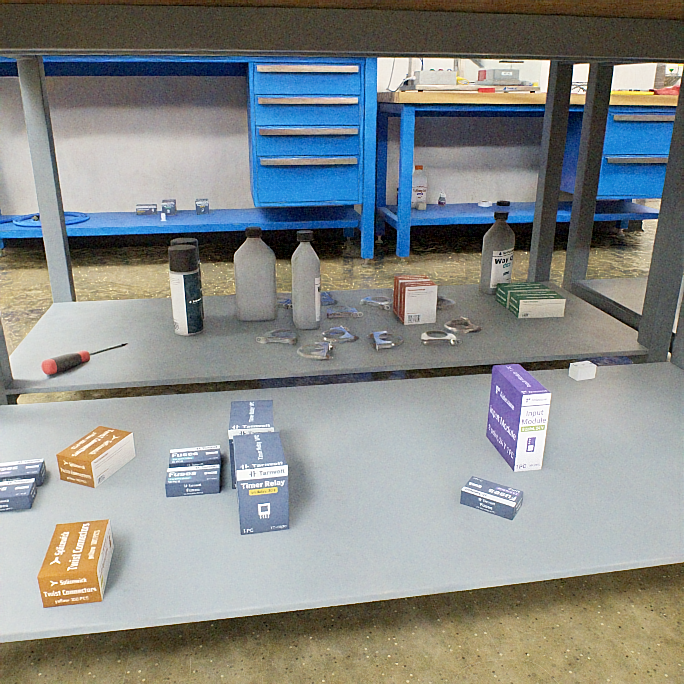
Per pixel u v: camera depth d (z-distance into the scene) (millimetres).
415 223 3063
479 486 879
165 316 1624
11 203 3198
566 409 1146
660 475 945
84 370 1302
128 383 1252
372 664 886
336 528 828
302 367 1321
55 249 1698
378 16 990
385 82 3288
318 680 861
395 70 3275
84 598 699
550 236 1914
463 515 855
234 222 2936
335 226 2995
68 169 3187
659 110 2943
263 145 2701
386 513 859
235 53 1084
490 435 1035
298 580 738
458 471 956
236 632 939
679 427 1083
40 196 1646
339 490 909
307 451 1009
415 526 833
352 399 1182
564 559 772
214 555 778
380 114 3214
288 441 1038
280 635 934
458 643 921
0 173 3141
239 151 3290
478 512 861
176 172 3276
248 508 802
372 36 999
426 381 1258
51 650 904
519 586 1030
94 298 2494
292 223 2958
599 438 1048
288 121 2684
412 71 2948
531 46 1042
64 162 3172
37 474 906
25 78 1547
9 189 3173
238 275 1544
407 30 1004
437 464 974
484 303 1734
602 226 3759
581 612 976
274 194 2779
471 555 780
